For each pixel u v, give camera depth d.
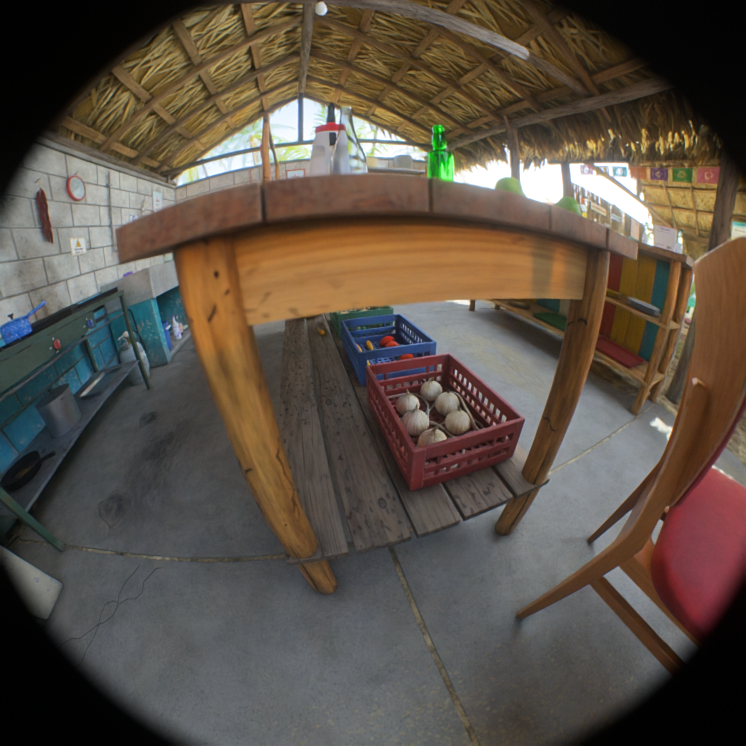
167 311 2.625
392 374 1.042
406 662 0.416
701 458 0.151
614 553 0.282
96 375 1.324
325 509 0.580
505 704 0.264
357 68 1.816
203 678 0.297
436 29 0.934
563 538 0.669
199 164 2.645
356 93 2.441
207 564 0.630
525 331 2.307
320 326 1.667
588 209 2.928
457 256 0.295
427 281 0.301
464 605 0.549
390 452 0.738
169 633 0.378
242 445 0.311
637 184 2.867
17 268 0.537
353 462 0.709
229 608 0.514
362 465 0.699
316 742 0.214
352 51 1.504
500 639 0.433
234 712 0.242
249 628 0.472
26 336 0.592
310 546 0.462
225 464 1.037
